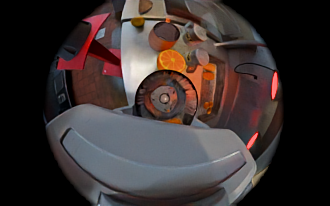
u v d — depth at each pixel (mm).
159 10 108
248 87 257
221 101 482
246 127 299
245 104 309
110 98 975
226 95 476
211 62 402
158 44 149
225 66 352
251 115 256
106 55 394
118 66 815
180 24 184
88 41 87
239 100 364
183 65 202
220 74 421
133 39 168
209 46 256
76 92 627
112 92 952
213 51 276
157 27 126
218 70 424
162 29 143
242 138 325
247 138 271
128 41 166
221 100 480
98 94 863
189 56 214
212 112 594
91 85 750
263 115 138
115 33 527
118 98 1026
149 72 247
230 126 475
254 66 143
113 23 382
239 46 166
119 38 607
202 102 536
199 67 298
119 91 989
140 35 168
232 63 319
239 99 363
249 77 208
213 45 257
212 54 280
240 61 249
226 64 347
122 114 52
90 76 683
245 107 313
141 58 214
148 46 200
